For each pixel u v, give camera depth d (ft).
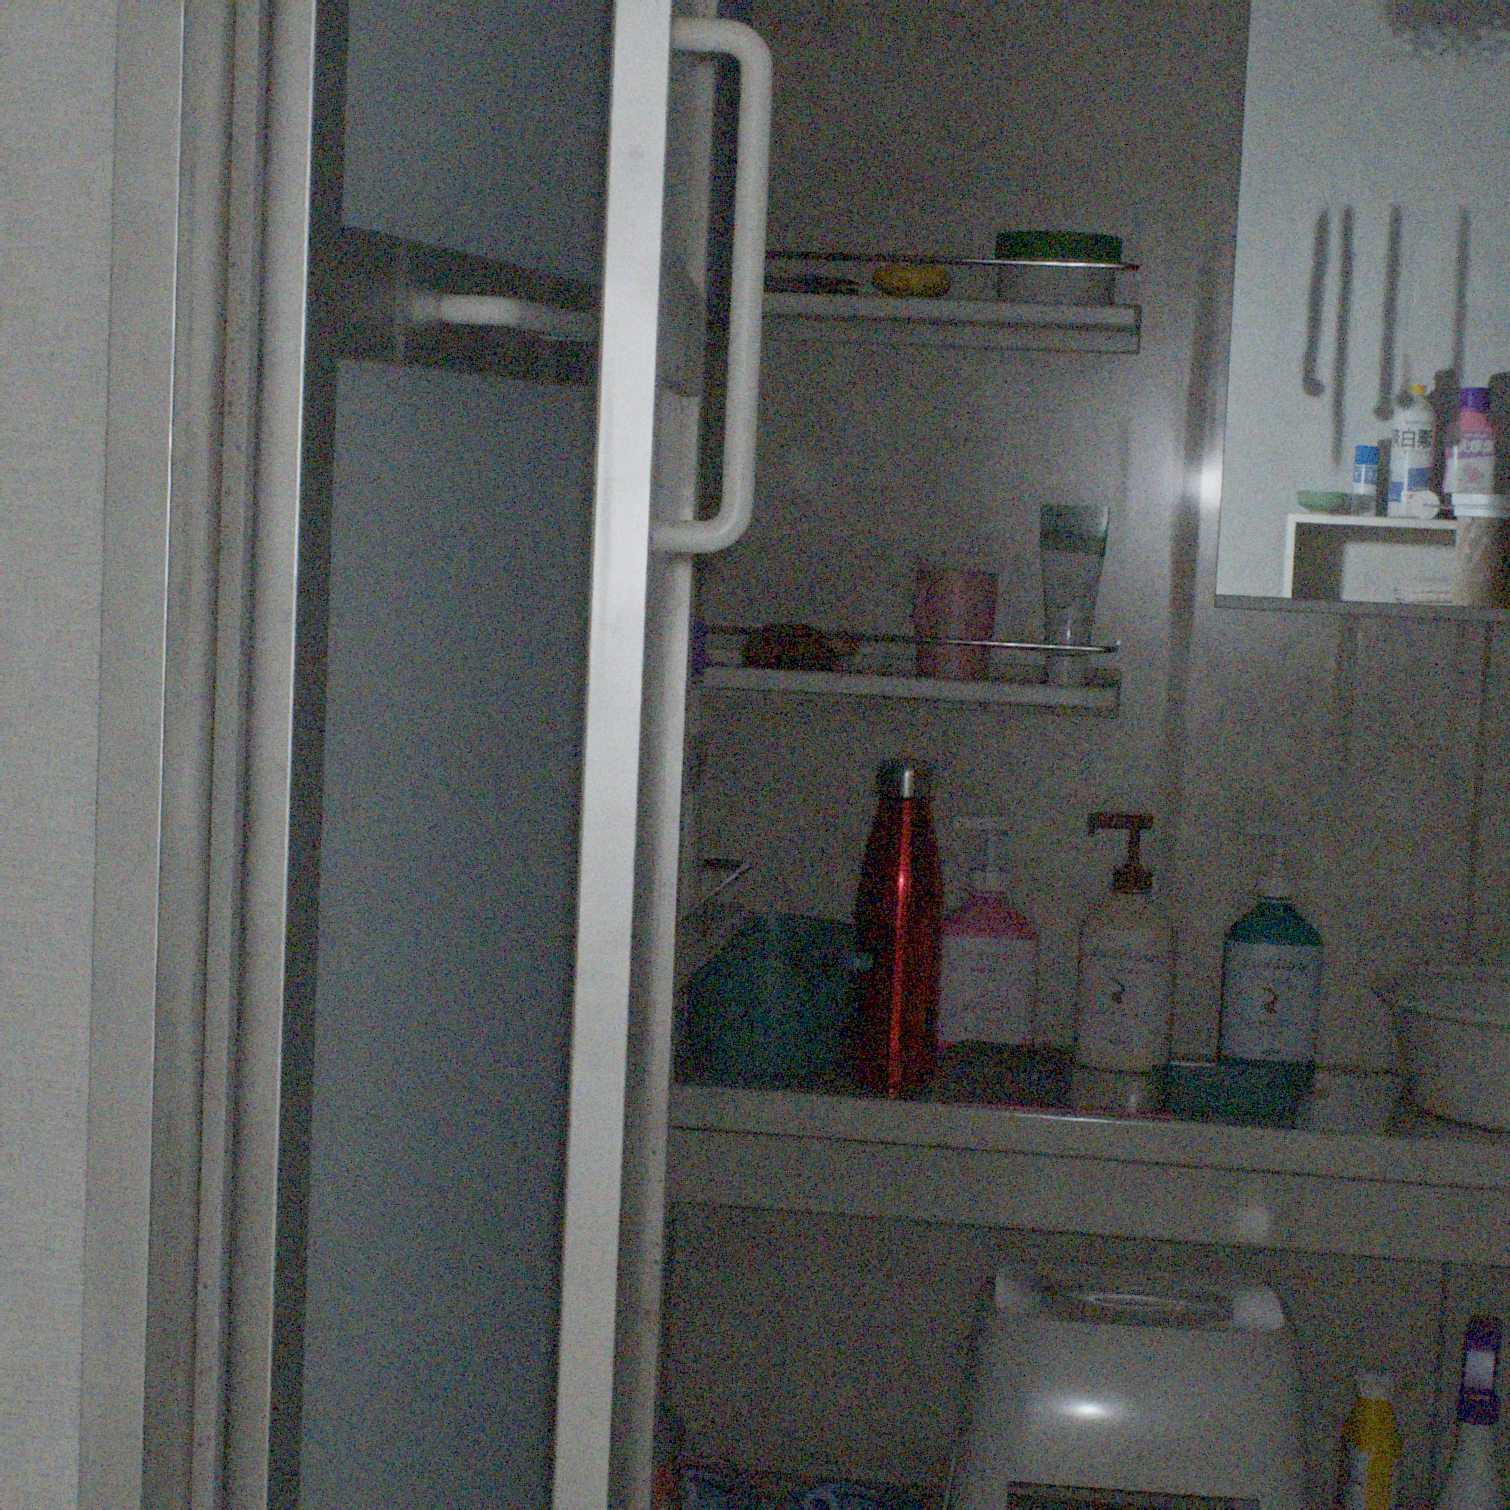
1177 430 8.565
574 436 4.738
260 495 3.687
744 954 8.079
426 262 4.023
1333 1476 8.742
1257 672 8.588
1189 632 8.606
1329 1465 8.741
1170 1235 8.422
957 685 8.268
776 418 8.724
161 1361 3.615
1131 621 8.627
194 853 3.627
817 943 8.094
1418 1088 8.039
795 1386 8.947
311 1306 3.953
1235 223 8.496
